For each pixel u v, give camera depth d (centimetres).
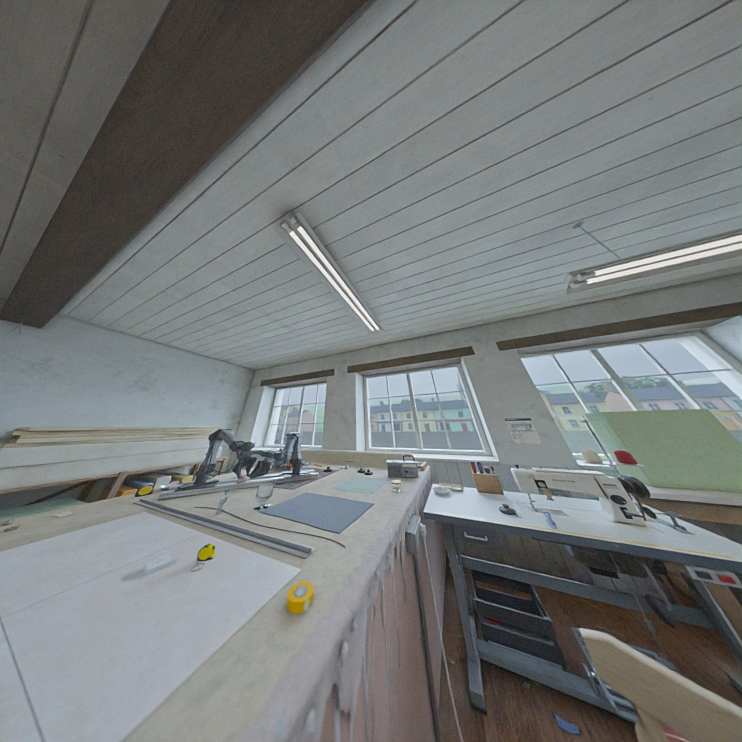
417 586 77.2
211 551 55.5
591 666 75.7
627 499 87.9
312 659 30.6
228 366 353.8
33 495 168.3
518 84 70.2
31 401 177.7
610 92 72.1
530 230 123.0
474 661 81.5
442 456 200.0
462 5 56.8
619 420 133.9
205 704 26.1
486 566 110.1
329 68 66.5
